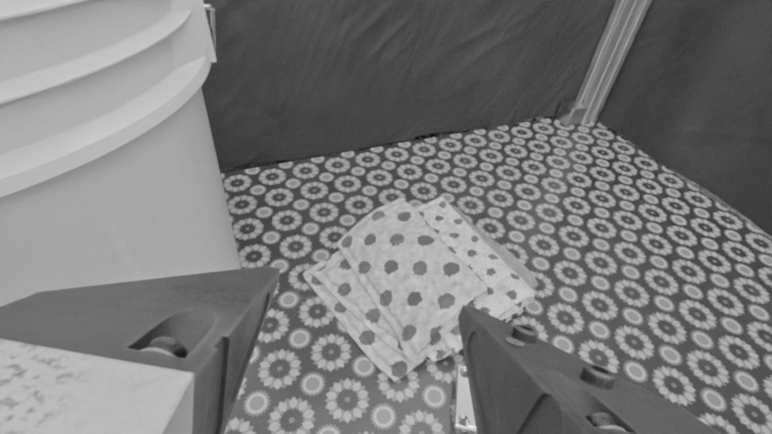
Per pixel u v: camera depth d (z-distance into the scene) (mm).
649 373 416
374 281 446
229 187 599
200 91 285
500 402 84
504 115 769
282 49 541
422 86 670
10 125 161
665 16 662
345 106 628
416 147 711
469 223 540
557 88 786
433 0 578
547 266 519
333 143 666
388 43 591
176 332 65
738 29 569
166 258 266
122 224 225
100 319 59
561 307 472
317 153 670
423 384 394
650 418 68
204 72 253
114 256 230
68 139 178
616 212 610
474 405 97
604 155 730
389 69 620
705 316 475
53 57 163
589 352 430
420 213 506
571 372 82
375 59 599
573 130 792
